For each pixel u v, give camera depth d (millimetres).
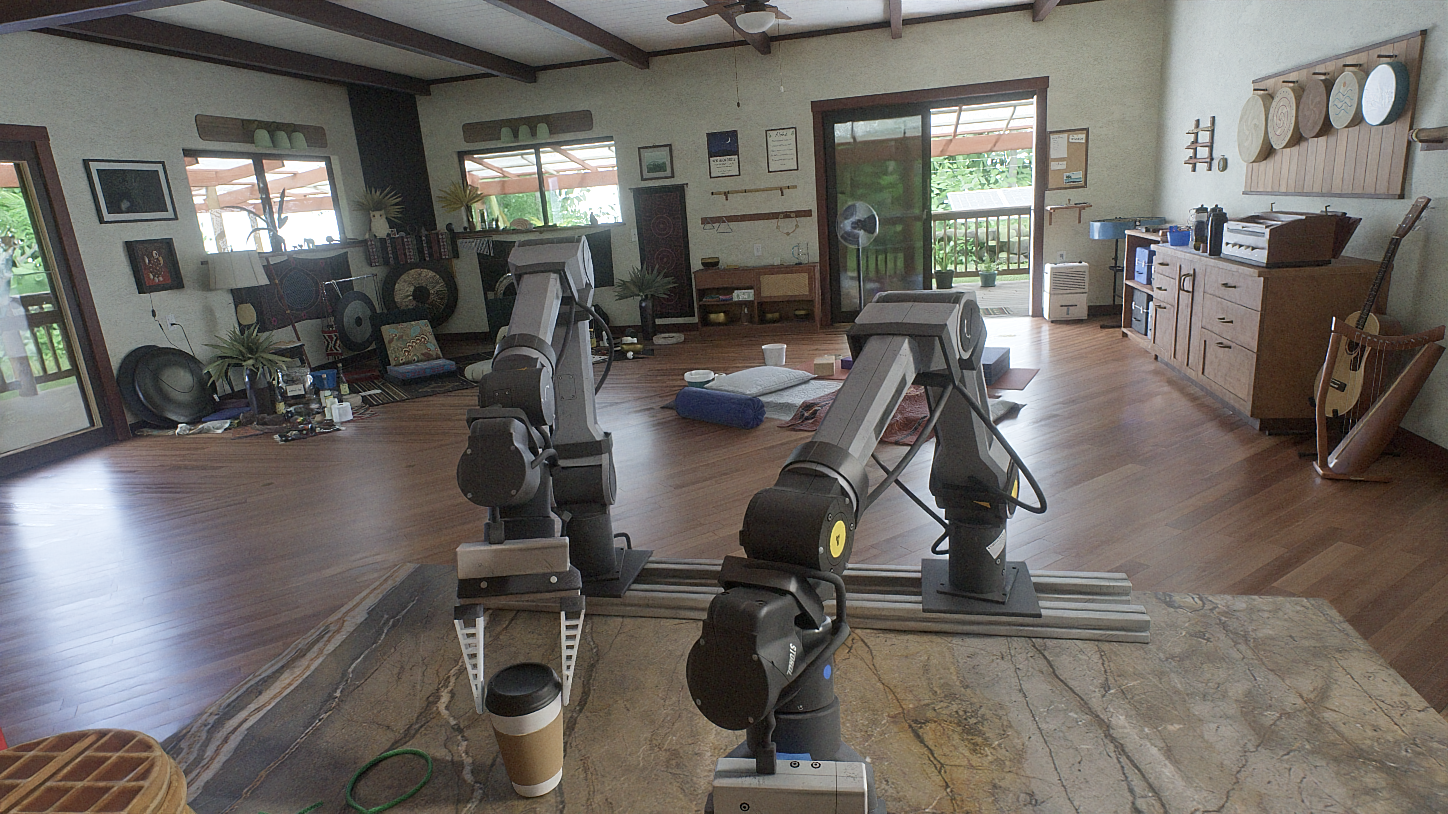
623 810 676
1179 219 6339
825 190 7597
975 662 844
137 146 5724
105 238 5483
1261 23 4838
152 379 5665
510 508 677
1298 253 3667
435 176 8435
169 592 3073
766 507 510
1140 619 847
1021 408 4593
